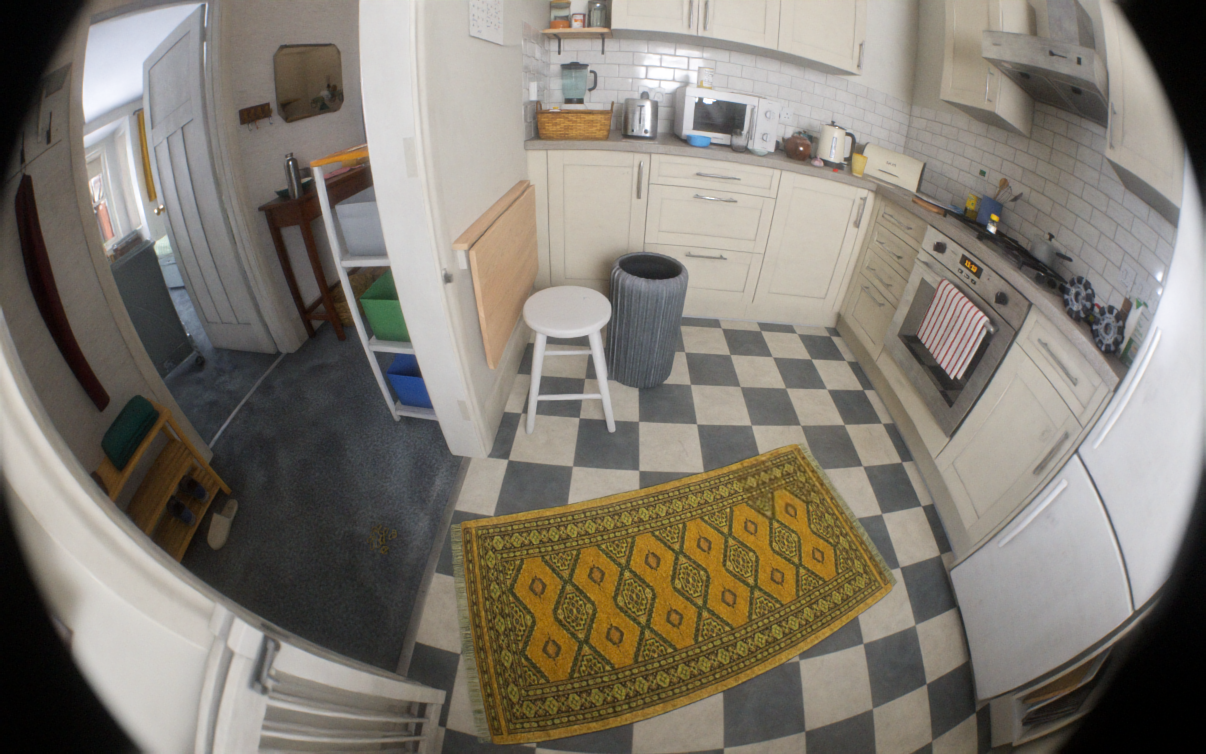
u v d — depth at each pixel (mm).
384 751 342
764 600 856
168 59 584
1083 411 387
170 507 674
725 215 1652
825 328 2019
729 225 1679
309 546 889
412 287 875
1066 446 432
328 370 1596
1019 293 660
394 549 952
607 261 1838
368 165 1804
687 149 1449
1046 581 329
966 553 732
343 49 1554
